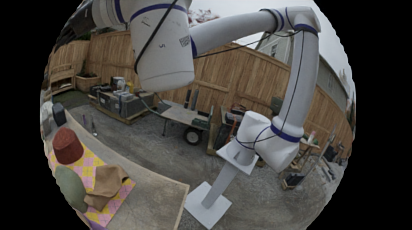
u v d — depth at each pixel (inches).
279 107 72.87
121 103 67.14
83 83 89.94
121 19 4.42
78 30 2.77
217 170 55.90
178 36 5.10
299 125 12.13
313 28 6.36
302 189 42.25
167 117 65.13
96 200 6.33
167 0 3.90
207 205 33.25
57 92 56.55
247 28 10.50
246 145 21.67
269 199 39.41
